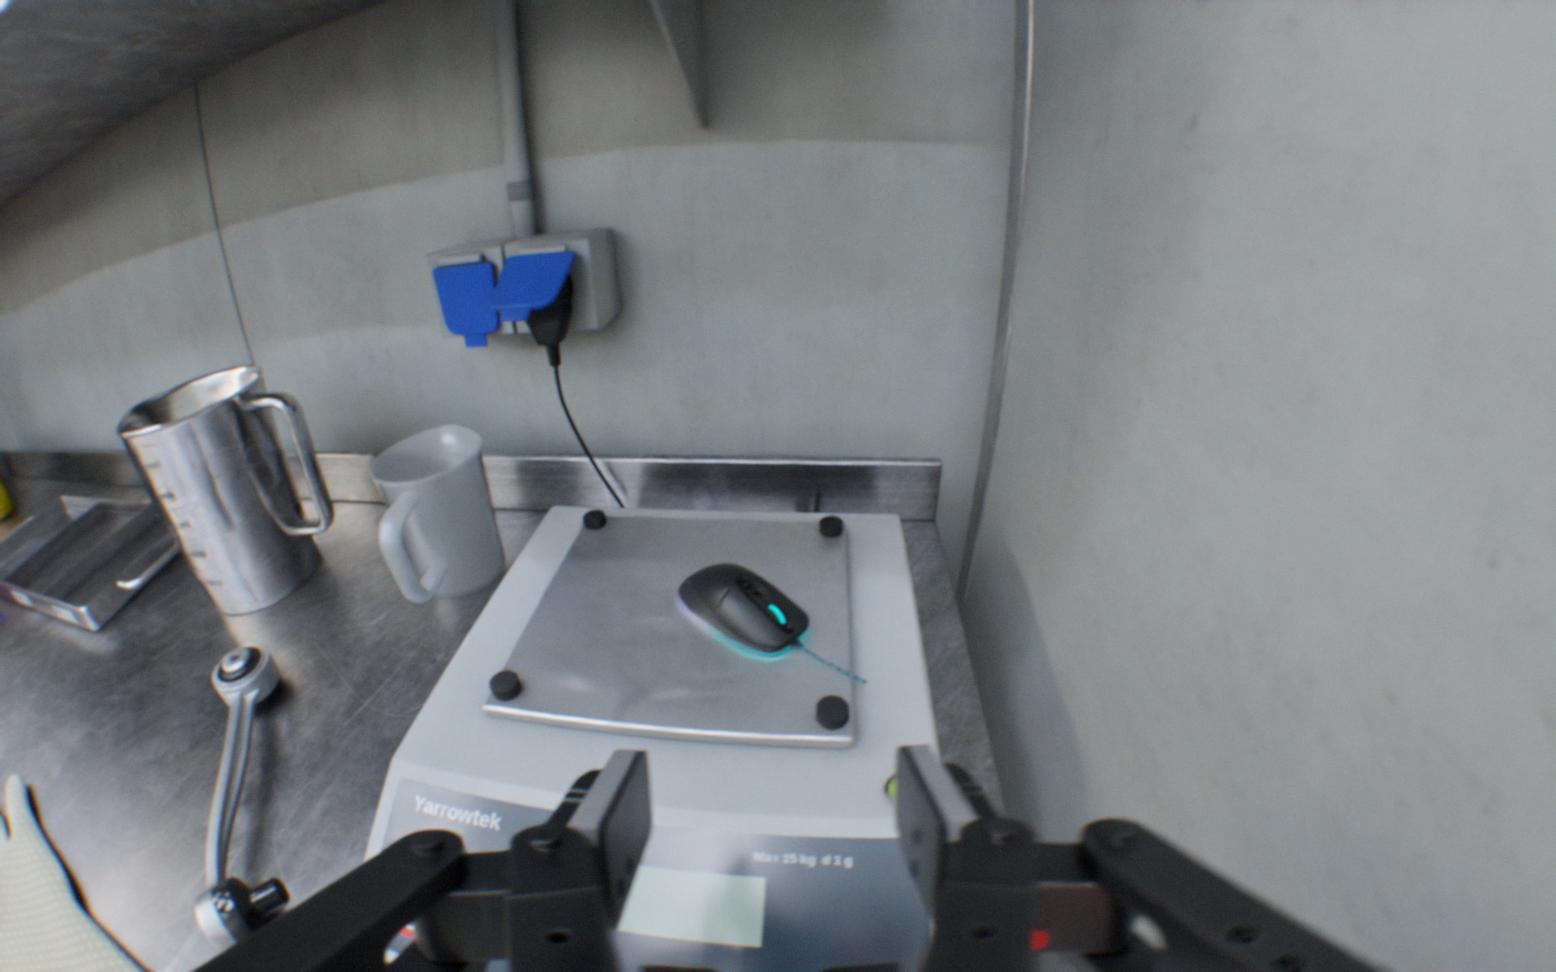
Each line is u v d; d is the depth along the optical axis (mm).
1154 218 239
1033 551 416
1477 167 73
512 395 574
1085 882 71
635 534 396
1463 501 89
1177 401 231
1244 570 181
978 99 415
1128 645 266
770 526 401
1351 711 120
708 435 579
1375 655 114
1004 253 470
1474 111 70
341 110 440
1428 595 98
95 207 480
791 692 277
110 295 542
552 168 466
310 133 450
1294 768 139
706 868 213
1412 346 105
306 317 546
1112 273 288
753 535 392
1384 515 116
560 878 72
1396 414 112
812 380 544
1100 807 270
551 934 55
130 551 490
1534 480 68
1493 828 62
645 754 123
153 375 599
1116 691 273
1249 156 164
